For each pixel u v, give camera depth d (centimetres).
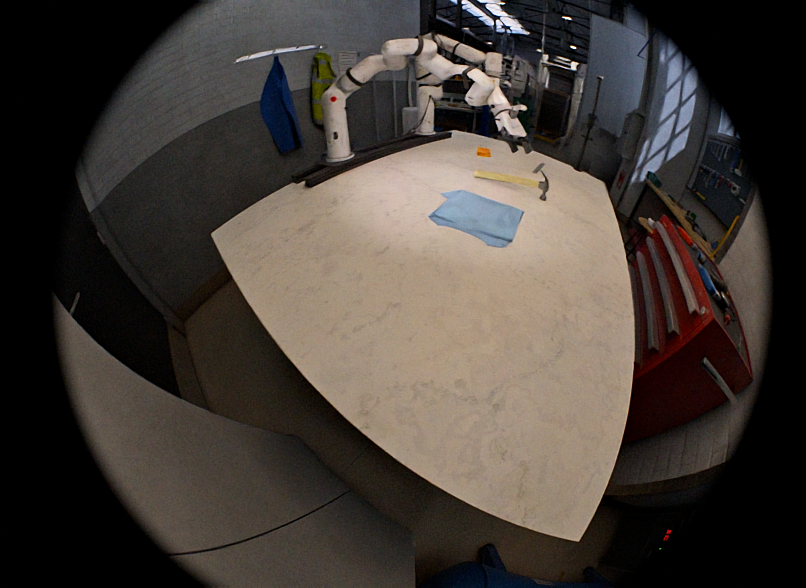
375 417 26.2
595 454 19.5
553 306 37.6
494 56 56.3
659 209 174.5
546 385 28.1
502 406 26.7
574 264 45.5
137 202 55.0
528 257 46.4
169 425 17.6
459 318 36.2
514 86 505.4
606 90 220.4
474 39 997.8
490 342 33.3
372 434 24.7
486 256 46.1
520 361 31.0
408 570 25.6
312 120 140.8
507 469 20.9
